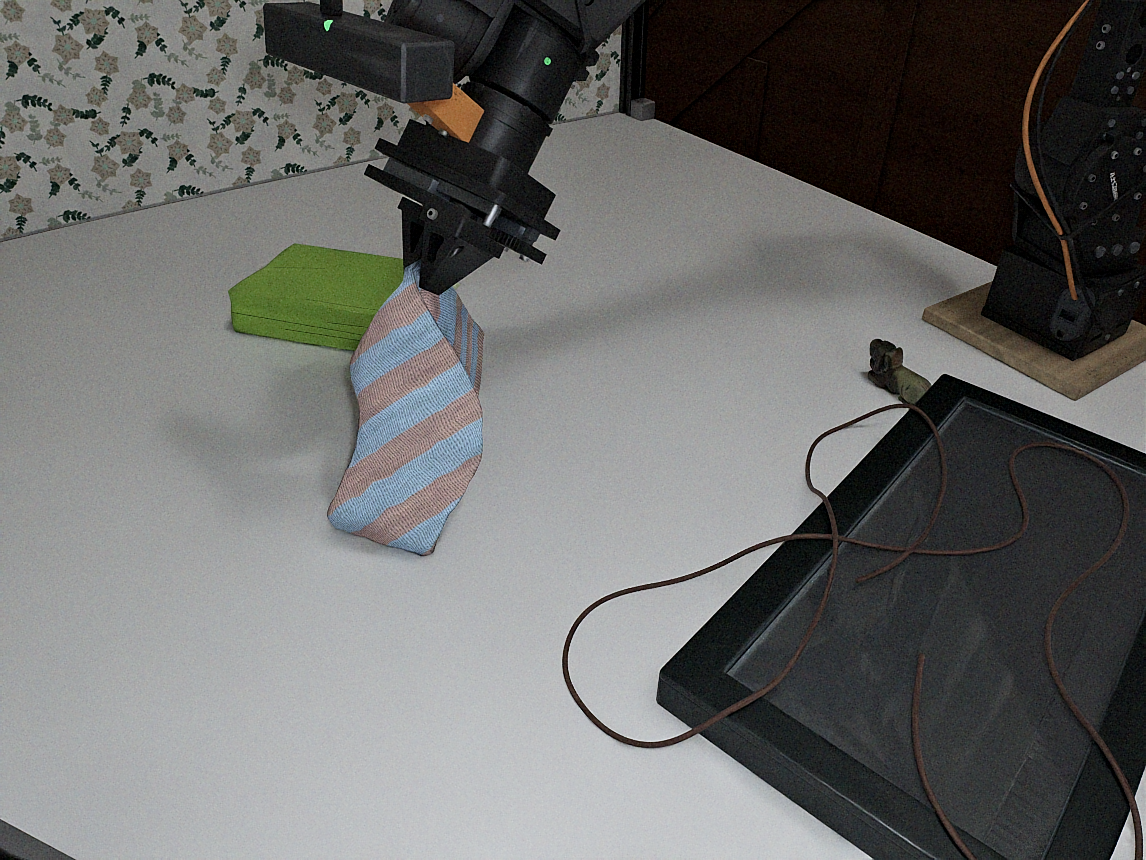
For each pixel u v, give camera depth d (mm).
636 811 383
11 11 808
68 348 722
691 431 621
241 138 1006
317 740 412
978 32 1397
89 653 454
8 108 852
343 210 971
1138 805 378
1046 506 534
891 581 482
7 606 480
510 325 749
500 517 546
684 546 524
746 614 441
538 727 419
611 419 633
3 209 899
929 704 414
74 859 357
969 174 1510
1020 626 454
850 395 659
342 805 384
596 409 644
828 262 856
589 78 1232
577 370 689
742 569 508
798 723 386
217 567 508
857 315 765
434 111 432
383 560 514
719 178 1054
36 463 591
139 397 659
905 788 377
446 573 505
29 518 543
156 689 435
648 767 401
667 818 380
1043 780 378
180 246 895
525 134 467
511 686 439
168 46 907
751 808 383
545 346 720
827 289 807
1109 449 554
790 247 885
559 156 1122
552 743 412
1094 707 410
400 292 483
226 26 929
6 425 628
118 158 940
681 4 1974
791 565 469
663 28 2057
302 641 463
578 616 478
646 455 598
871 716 409
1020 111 1386
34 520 541
